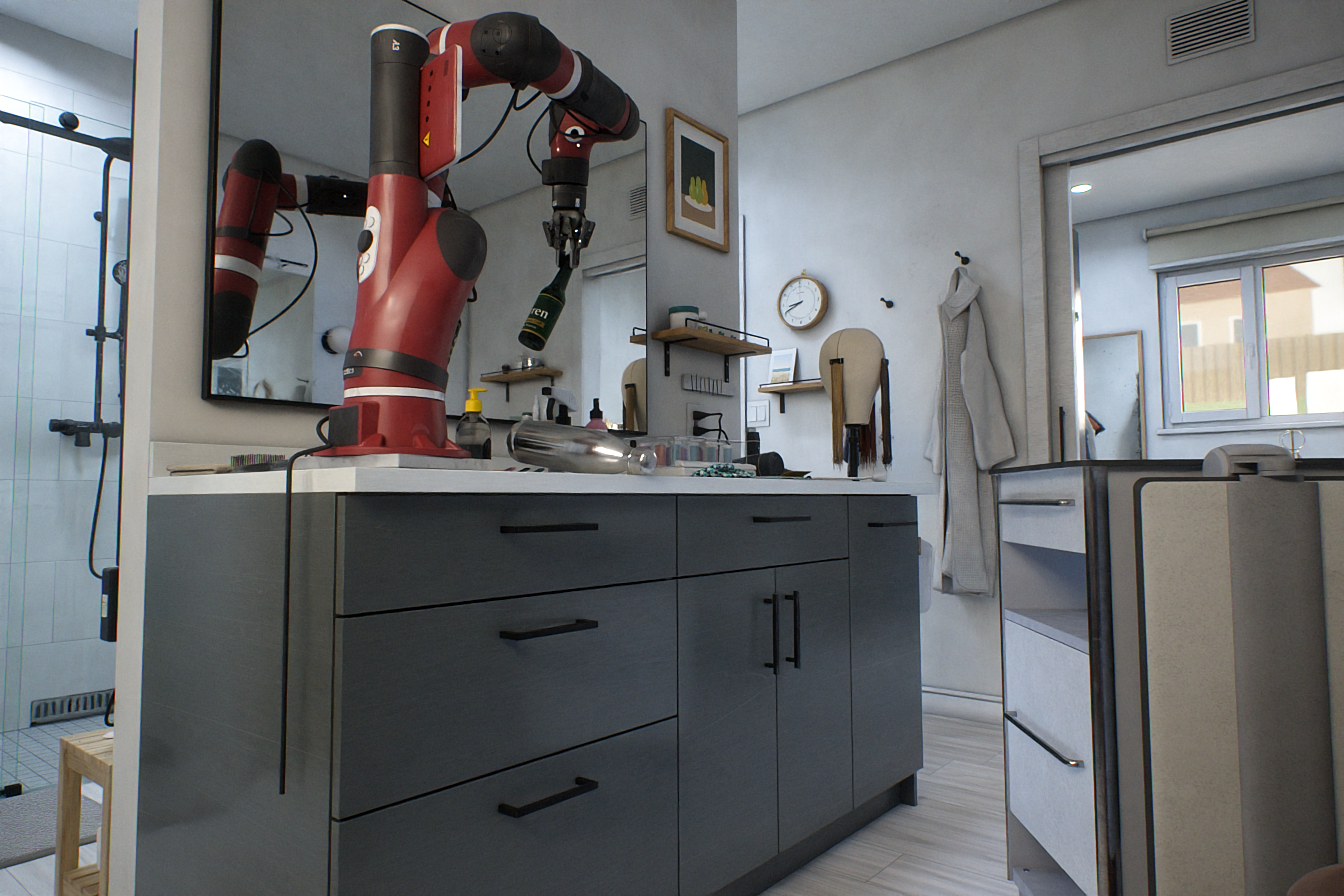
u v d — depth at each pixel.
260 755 1.137
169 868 1.309
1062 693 1.375
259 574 1.162
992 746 2.816
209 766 1.235
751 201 3.894
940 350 3.291
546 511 1.282
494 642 1.197
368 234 1.171
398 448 1.097
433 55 1.426
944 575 3.161
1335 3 2.554
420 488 1.086
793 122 3.768
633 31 2.453
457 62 1.148
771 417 3.774
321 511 1.063
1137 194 5.021
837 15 3.147
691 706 1.529
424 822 1.098
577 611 1.323
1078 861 1.317
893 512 2.199
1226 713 1.136
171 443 1.450
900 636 2.200
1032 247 3.074
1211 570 1.148
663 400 2.486
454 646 1.145
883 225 3.468
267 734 1.127
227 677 1.210
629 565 1.419
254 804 1.142
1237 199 4.984
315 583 1.065
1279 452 1.173
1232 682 1.137
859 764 2.001
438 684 1.123
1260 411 4.905
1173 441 5.139
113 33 3.248
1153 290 5.243
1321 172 4.692
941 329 3.122
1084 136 2.978
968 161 3.253
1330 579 1.136
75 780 1.661
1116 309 5.371
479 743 1.170
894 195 3.443
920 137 3.382
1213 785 1.132
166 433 1.459
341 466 1.106
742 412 3.858
